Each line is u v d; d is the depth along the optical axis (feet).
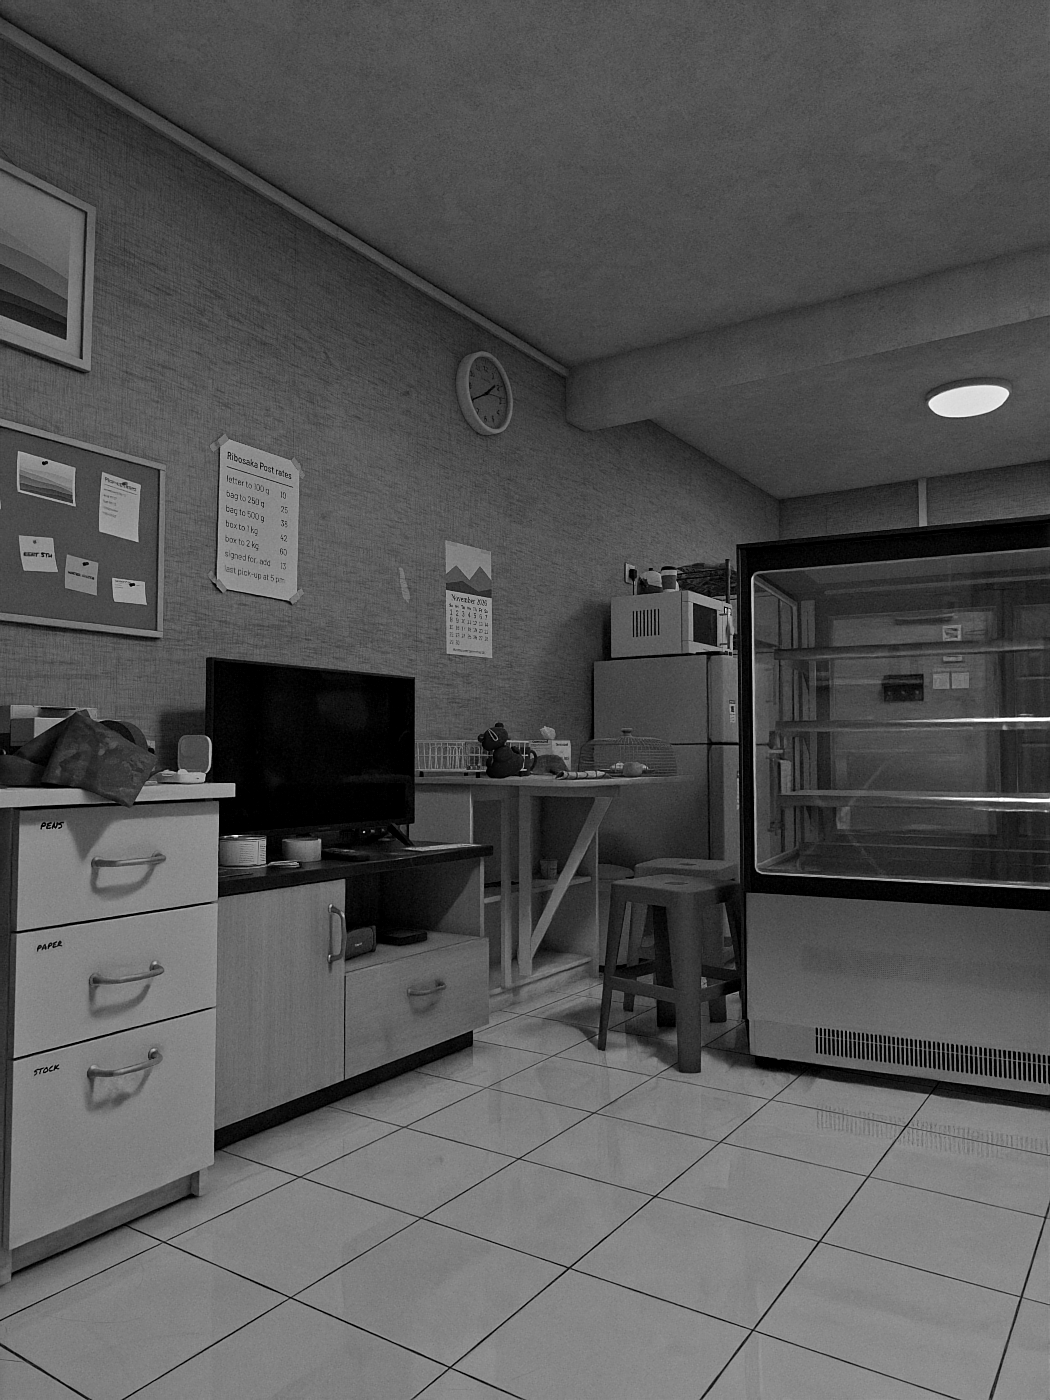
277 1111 7.006
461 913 9.022
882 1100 7.488
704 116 7.900
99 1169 5.237
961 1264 5.086
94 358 7.351
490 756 9.571
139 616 7.566
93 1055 5.227
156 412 7.785
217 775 7.457
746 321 11.653
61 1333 4.489
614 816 12.927
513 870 11.550
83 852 5.212
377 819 8.914
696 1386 4.109
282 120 7.944
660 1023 9.506
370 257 9.847
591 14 6.808
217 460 8.267
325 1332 4.495
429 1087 7.790
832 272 10.467
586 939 11.684
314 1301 4.749
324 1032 7.187
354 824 8.669
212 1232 5.434
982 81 7.492
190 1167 5.709
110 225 7.494
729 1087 7.782
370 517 9.812
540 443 12.475
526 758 10.615
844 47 7.129
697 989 8.250
